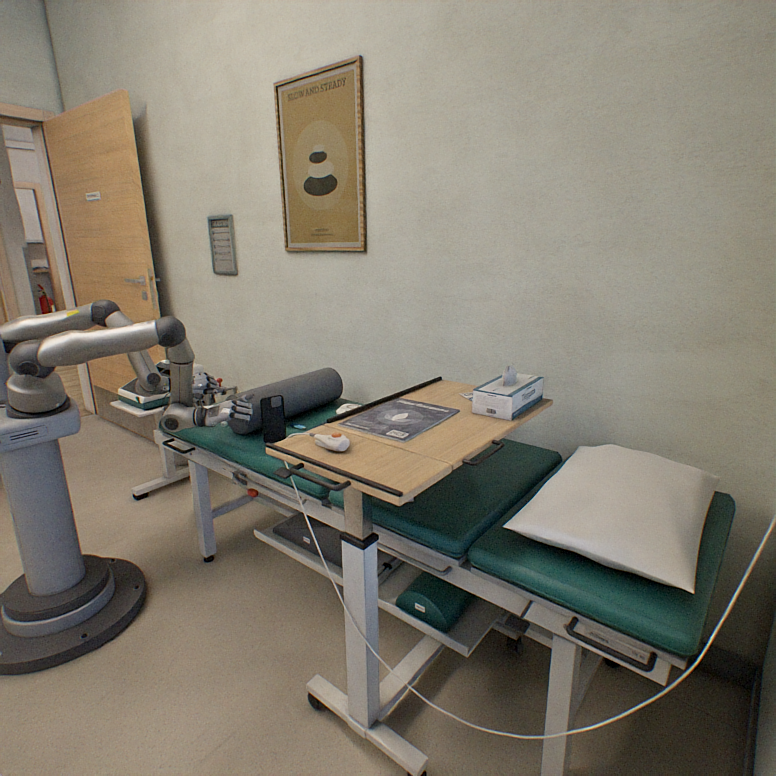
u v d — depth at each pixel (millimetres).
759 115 1204
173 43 2558
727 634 1505
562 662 1087
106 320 1697
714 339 1358
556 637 1082
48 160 3493
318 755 1312
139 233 2901
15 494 1611
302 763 1293
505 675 1543
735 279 1301
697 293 1359
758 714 1317
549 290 1612
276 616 1798
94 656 1640
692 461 1458
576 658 1078
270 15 2106
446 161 1742
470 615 1474
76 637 1659
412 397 1520
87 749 1341
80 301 3669
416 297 1949
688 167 1311
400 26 1741
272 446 1144
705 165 1288
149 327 1471
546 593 1009
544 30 1457
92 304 1706
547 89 1485
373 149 1924
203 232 2763
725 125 1247
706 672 1551
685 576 909
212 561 2117
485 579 1116
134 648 1669
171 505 2581
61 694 1506
